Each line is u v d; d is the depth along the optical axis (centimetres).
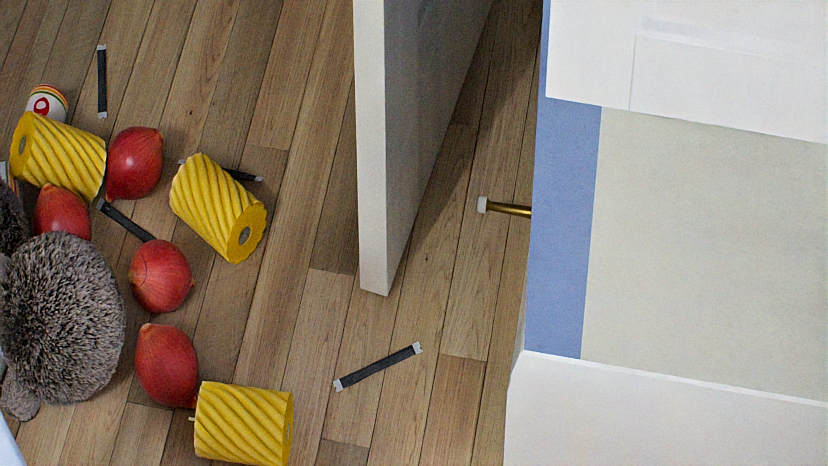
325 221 231.1
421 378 218.3
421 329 222.1
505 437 205.0
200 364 219.0
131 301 224.0
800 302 185.6
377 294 225.0
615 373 196.6
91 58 246.0
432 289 225.4
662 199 180.3
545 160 179.9
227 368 218.7
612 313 191.6
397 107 209.4
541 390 199.2
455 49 233.5
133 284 218.0
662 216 181.7
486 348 220.7
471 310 223.8
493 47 247.7
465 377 218.4
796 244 180.7
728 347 191.6
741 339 190.5
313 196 233.3
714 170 176.7
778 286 184.8
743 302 187.1
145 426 214.1
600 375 197.0
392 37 201.0
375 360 219.7
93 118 240.1
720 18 147.7
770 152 173.9
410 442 213.3
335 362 219.4
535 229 186.0
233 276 226.2
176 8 251.2
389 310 223.7
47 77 244.0
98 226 230.3
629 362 195.8
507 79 244.5
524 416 202.1
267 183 234.3
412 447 213.0
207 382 209.6
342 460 211.9
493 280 226.3
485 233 230.3
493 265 227.5
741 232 181.1
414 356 220.0
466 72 242.8
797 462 198.8
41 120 225.4
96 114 240.5
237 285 225.5
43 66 245.1
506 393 217.2
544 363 197.5
